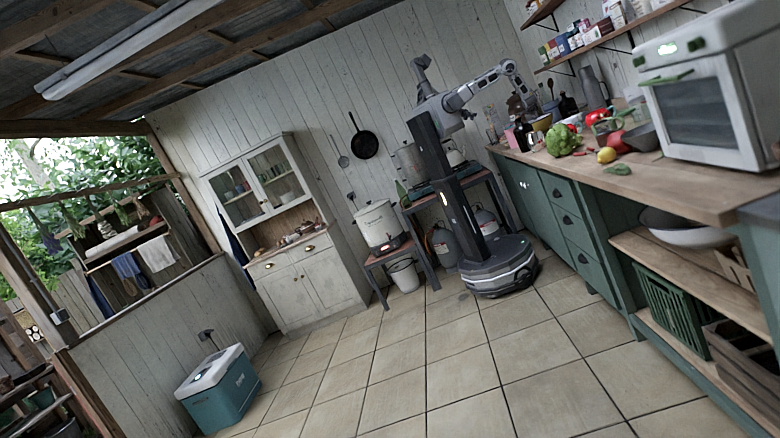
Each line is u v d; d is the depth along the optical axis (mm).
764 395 1019
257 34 2832
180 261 4156
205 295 3507
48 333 2242
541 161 1818
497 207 3610
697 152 928
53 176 11815
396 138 3581
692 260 1248
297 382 2852
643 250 1430
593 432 1423
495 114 3227
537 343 2034
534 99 2400
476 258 2682
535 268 2688
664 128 1031
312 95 3557
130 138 4395
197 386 2621
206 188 3852
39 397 3207
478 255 2660
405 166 3330
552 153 1719
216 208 3639
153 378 2690
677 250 1334
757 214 661
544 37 2751
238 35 2859
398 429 1904
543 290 2498
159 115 3722
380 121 3558
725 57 720
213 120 3688
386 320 3161
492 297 2645
